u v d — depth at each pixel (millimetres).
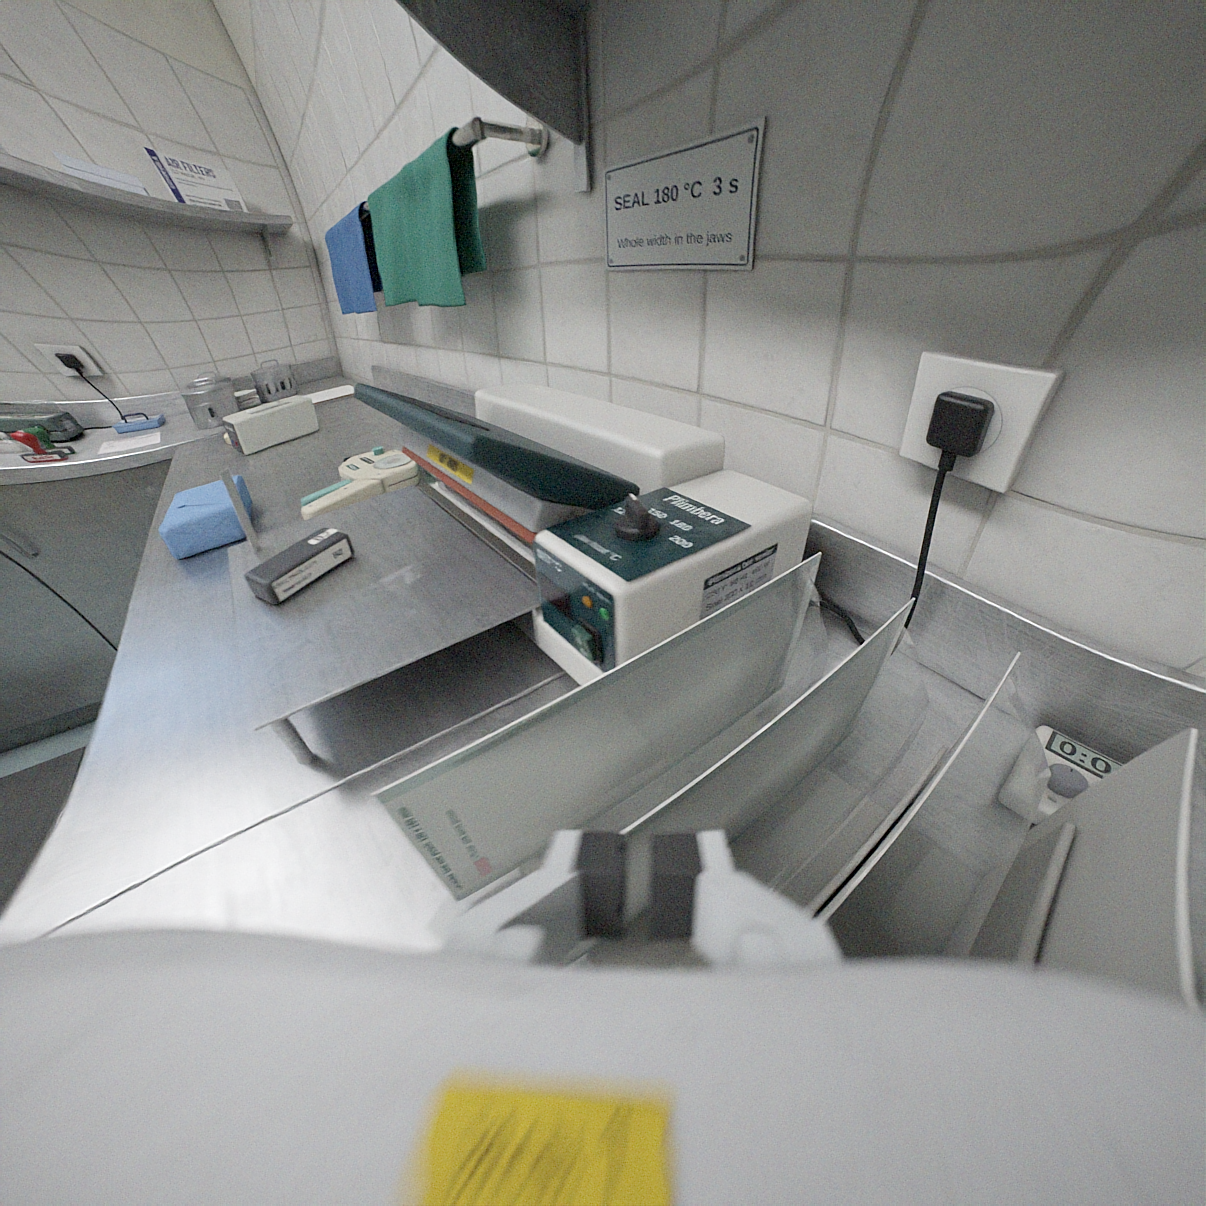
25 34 1188
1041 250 242
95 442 1258
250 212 1435
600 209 485
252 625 372
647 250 461
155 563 591
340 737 351
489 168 599
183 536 578
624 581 284
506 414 549
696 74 344
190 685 392
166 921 234
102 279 1331
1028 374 246
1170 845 142
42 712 1292
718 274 418
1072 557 285
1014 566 320
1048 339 252
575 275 569
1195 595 249
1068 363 249
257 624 373
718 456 420
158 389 1507
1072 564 287
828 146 296
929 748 325
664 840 91
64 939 53
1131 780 183
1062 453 268
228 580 545
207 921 233
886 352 335
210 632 459
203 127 1323
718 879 77
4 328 1292
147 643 443
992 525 324
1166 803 156
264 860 263
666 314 490
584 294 573
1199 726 256
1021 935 159
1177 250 216
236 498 442
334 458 908
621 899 81
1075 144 226
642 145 406
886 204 285
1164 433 234
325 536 442
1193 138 209
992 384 264
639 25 365
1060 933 154
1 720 1254
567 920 78
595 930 82
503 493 379
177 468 972
